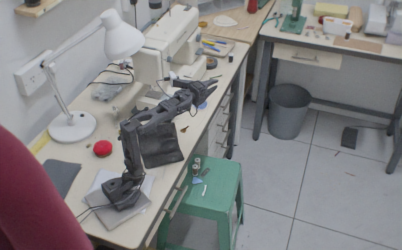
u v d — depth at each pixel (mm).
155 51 1268
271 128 2475
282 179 2227
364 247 1893
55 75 1406
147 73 1322
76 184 1220
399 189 2164
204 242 1921
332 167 2294
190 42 1498
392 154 2176
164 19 1434
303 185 2192
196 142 1365
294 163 2321
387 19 1863
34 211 562
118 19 1145
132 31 1171
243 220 1977
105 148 1293
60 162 1282
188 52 1543
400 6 1894
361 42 1884
